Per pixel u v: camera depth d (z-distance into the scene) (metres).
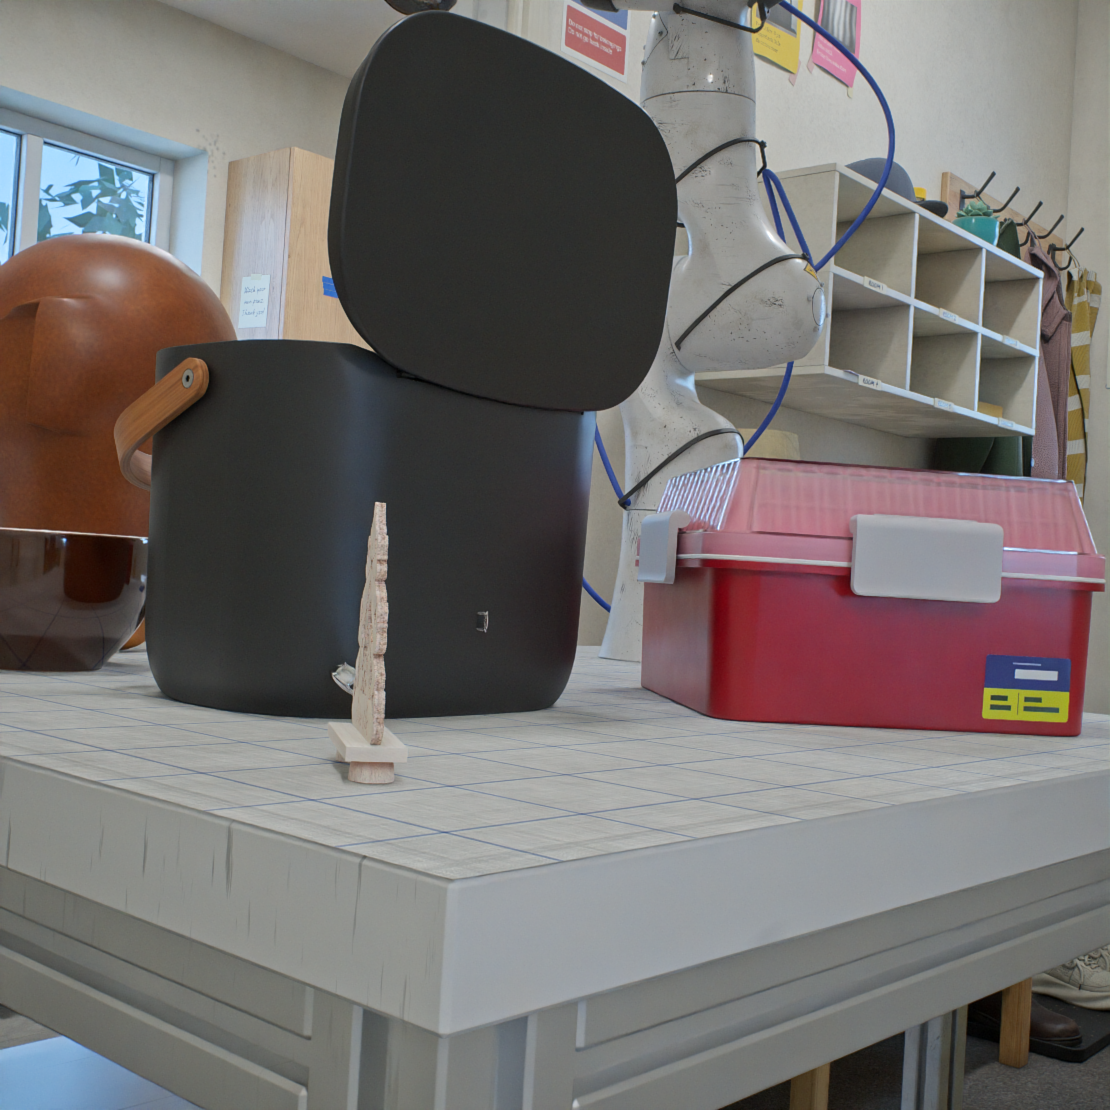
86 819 0.371
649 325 0.648
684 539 0.686
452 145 0.542
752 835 0.357
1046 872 0.523
